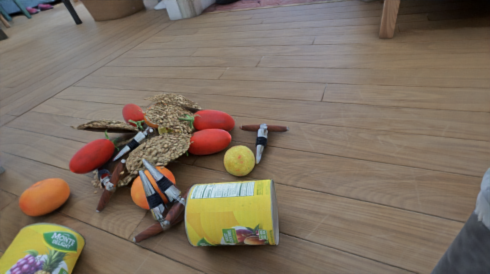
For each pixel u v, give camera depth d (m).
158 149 0.399
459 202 0.307
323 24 0.876
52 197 0.398
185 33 1.117
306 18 0.961
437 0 0.843
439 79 0.505
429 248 0.274
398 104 0.469
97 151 0.425
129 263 0.326
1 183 0.514
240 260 0.302
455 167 0.344
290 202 0.352
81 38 1.459
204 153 0.441
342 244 0.294
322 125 0.464
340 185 0.357
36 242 0.293
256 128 0.464
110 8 1.688
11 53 1.484
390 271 0.264
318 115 0.489
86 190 0.449
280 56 0.734
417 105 0.457
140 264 0.322
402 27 0.731
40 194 0.390
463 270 0.072
